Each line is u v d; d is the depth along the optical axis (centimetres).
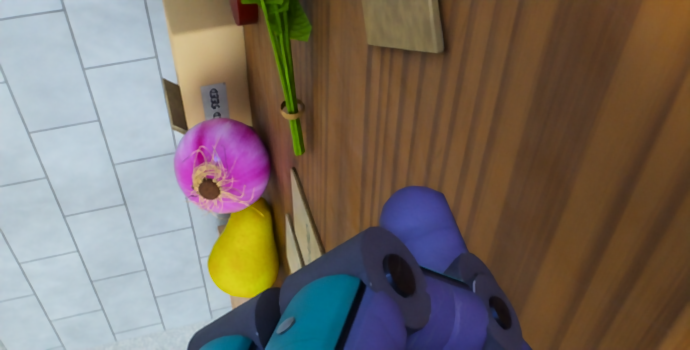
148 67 80.5
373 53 26.2
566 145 14.4
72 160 87.5
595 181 13.6
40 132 83.0
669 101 11.1
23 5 70.9
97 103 82.2
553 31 14.0
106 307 111.5
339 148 35.0
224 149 57.6
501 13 15.9
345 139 33.3
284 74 38.9
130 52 78.4
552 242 15.7
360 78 28.6
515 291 18.2
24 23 72.4
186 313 118.8
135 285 109.4
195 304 117.6
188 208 99.8
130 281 108.3
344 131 33.2
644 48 11.5
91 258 101.9
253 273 69.0
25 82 77.5
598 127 13.2
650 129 11.7
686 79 10.7
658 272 12.3
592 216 14.0
